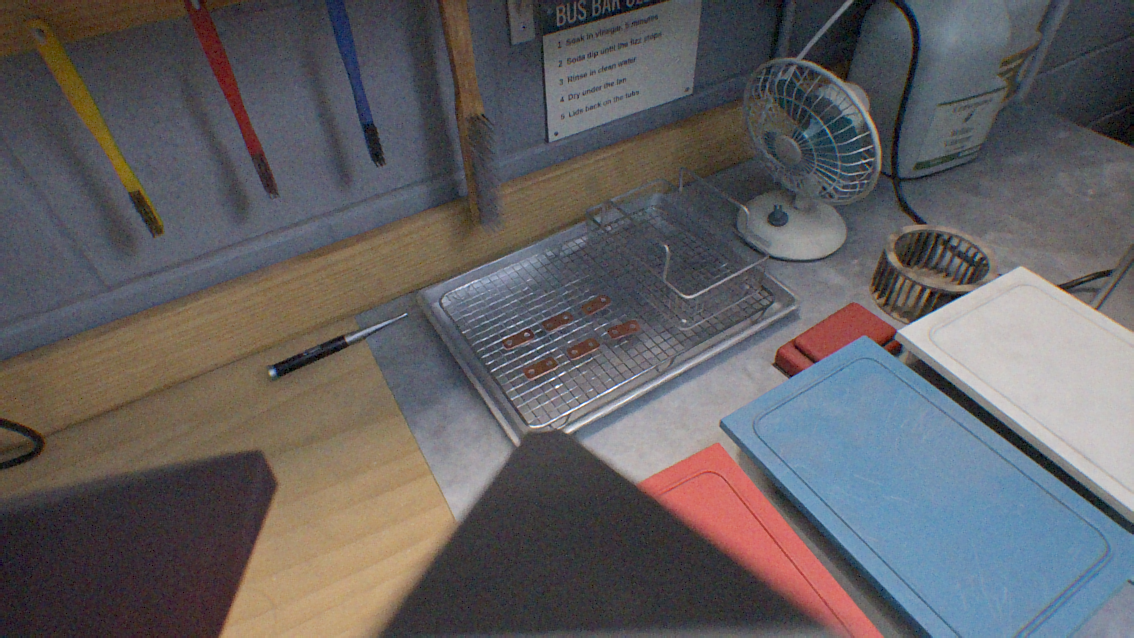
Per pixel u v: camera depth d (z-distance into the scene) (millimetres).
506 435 608
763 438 475
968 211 805
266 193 621
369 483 579
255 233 640
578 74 708
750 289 723
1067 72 1266
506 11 631
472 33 627
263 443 616
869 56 827
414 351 689
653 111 803
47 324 593
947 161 850
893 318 685
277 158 606
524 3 611
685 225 796
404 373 668
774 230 759
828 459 461
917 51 706
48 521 72
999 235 770
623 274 726
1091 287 702
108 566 80
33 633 69
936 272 724
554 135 740
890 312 686
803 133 662
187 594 95
